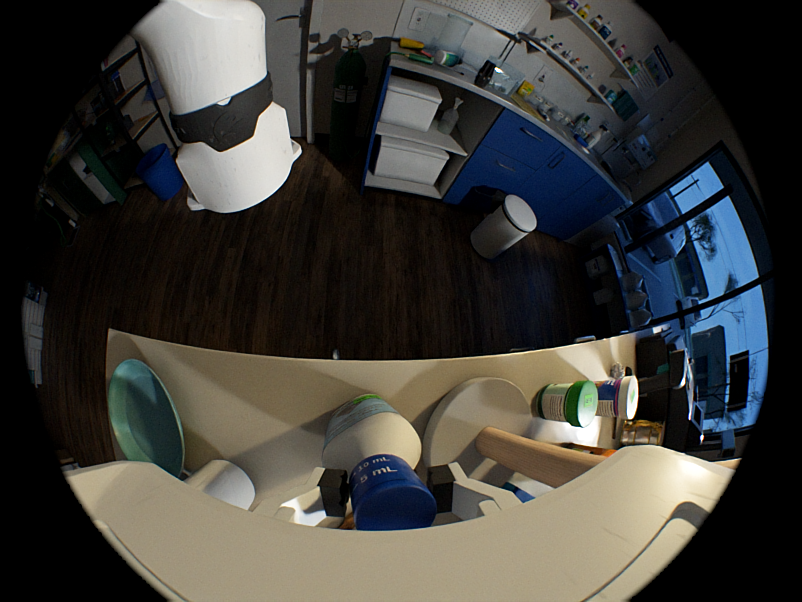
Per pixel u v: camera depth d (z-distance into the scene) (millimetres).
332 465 90
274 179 223
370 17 514
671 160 665
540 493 209
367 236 1271
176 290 856
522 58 660
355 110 1019
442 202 1498
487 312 1346
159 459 101
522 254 1610
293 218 1178
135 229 800
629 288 1330
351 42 540
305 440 172
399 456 89
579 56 469
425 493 57
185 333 823
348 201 1314
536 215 1459
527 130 780
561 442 243
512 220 1077
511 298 1438
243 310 963
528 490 207
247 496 111
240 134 138
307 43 647
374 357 1085
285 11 377
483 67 523
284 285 1061
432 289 1283
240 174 179
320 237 1190
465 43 655
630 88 447
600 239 1795
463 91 994
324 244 1185
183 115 83
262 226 1111
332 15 468
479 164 1058
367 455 86
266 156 191
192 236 960
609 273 1626
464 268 1393
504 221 1126
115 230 710
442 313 1256
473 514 53
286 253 1110
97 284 572
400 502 54
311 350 1012
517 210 1089
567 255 1851
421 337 1182
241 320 947
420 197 1450
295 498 51
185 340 813
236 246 1036
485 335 1294
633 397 196
